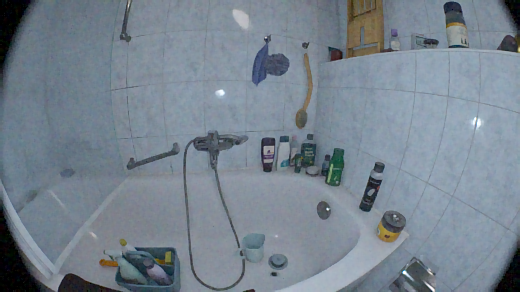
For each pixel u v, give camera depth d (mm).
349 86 594
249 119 762
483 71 110
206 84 656
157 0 449
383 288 336
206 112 691
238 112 737
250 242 705
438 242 211
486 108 121
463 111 185
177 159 704
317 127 856
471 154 167
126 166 569
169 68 581
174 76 599
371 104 496
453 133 218
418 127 325
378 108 468
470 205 150
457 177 201
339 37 786
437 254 200
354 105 581
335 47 788
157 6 462
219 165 780
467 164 177
